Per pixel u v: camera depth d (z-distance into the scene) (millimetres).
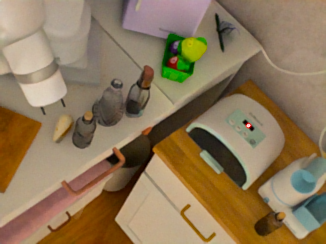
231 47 1120
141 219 1324
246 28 1202
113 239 1531
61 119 819
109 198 1608
